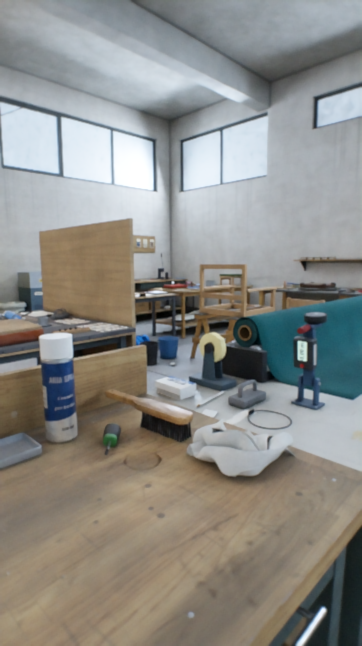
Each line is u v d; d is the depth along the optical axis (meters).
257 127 7.424
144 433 0.831
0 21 5.096
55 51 5.887
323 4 4.815
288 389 1.256
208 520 0.547
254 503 0.584
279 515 0.555
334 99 6.325
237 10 4.948
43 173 7.037
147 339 5.494
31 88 6.628
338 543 0.513
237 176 7.894
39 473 0.673
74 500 0.595
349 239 6.333
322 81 6.323
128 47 5.028
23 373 0.824
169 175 9.117
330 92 6.309
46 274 3.304
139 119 8.326
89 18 4.397
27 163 6.823
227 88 6.279
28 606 0.407
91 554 0.483
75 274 2.953
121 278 2.533
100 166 7.897
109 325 2.568
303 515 0.554
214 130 8.136
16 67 6.349
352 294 5.486
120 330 2.388
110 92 7.387
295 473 0.666
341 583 0.670
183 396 1.174
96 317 2.808
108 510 0.571
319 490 0.615
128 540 0.508
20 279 6.653
